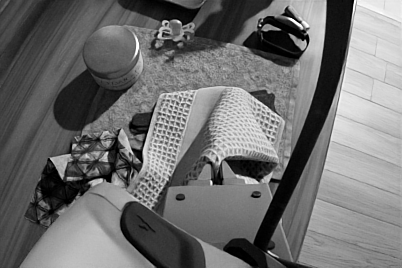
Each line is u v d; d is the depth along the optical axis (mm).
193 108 434
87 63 406
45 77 460
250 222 186
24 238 385
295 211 412
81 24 492
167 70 465
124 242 86
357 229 1245
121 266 86
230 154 289
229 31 496
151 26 494
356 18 1590
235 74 467
